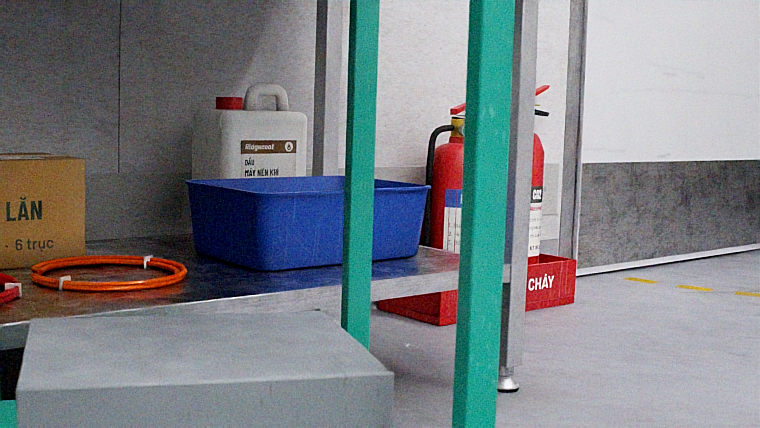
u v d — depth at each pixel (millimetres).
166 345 874
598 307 2344
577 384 1678
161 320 972
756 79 3277
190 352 853
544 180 2606
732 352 1925
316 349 880
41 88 1708
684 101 3000
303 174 1803
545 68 2572
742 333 2097
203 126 1739
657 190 2951
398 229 1590
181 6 1870
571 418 1490
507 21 735
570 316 2234
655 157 2928
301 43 2062
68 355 826
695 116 3049
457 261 1600
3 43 1654
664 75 2916
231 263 1511
